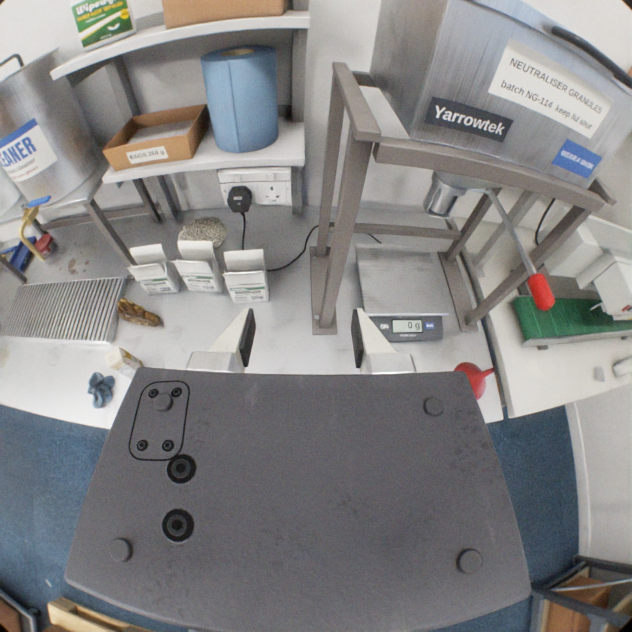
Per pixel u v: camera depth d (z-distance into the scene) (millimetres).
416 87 205
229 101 390
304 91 496
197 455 64
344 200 321
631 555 563
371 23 378
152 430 68
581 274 573
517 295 680
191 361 100
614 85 125
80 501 1058
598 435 1126
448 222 928
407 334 644
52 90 286
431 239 826
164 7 215
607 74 113
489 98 189
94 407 527
